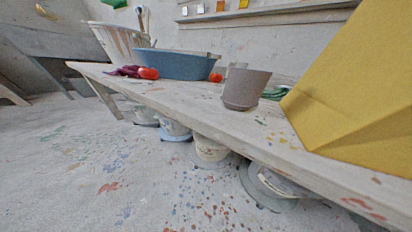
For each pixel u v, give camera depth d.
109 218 0.399
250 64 0.613
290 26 0.449
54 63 1.286
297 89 0.245
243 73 0.164
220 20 0.571
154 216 0.417
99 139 0.743
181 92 0.307
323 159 0.123
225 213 0.450
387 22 0.111
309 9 0.389
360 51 0.129
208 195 0.504
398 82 0.083
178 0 0.633
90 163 0.581
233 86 0.185
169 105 0.213
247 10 0.462
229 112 0.215
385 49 0.103
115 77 0.389
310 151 0.127
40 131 0.749
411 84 0.076
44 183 0.475
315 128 0.137
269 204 0.444
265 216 0.456
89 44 1.110
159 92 0.284
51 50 0.961
